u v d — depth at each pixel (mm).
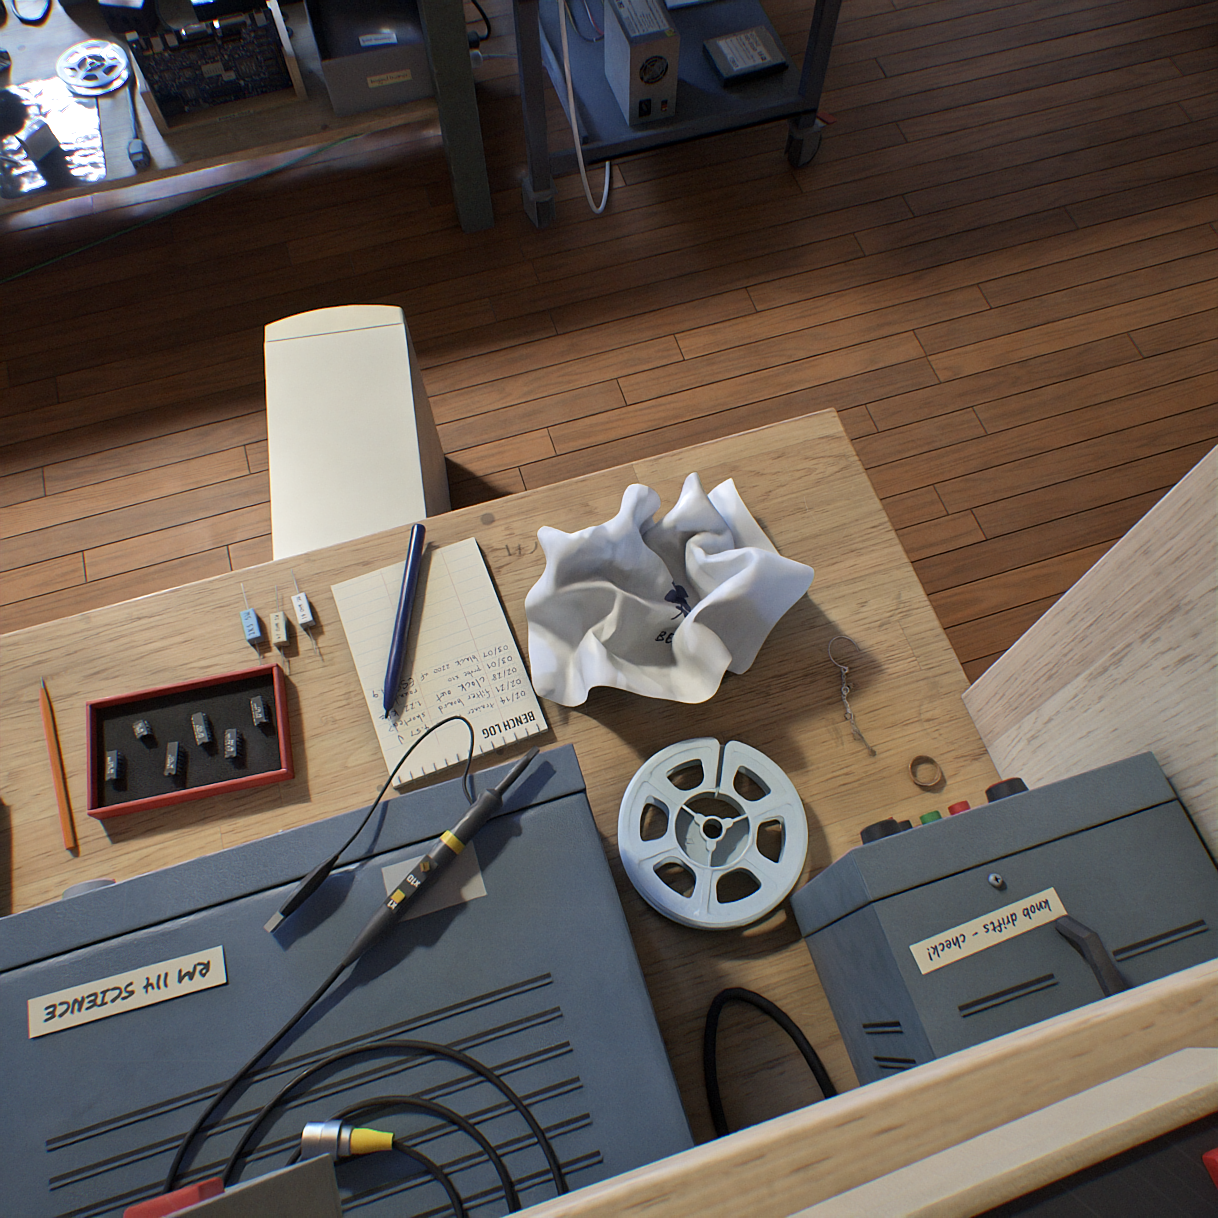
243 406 1675
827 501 702
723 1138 199
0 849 606
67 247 1817
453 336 1732
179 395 1684
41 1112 415
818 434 724
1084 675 498
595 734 634
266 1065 422
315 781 622
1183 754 441
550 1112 414
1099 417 1660
